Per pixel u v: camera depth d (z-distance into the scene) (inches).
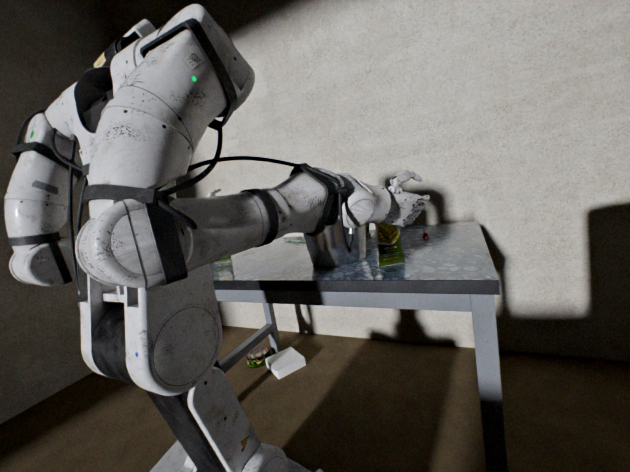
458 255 32.24
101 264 9.66
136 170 10.79
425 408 49.98
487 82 53.86
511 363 57.54
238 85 15.27
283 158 75.60
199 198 13.02
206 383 21.75
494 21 51.68
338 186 18.81
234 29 74.33
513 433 42.83
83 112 20.32
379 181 66.06
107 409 63.71
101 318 20.12
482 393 26.66
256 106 76.01
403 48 58.69
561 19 47.92
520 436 42.20
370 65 62.01
